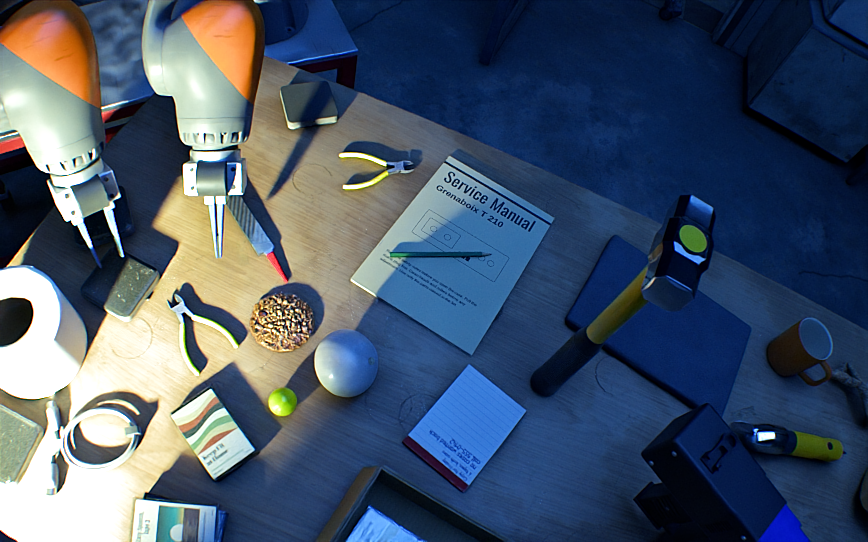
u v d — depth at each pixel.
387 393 0.805
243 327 0.812
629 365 0.888
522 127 2.199
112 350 0.758
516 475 0.781
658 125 2.363
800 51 2.126
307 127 1.000
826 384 0.944
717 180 2.278
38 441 0.672
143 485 0.684
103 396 0.726
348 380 0.734
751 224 2.199
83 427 0.700
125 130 0.933
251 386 0.774
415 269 0.898
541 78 2.358
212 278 0.838
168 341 0.780
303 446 0.750
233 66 0.695
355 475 0.744
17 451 0.648
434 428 0.785
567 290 0.937
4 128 0.570
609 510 0.777
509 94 2.275
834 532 0.810
